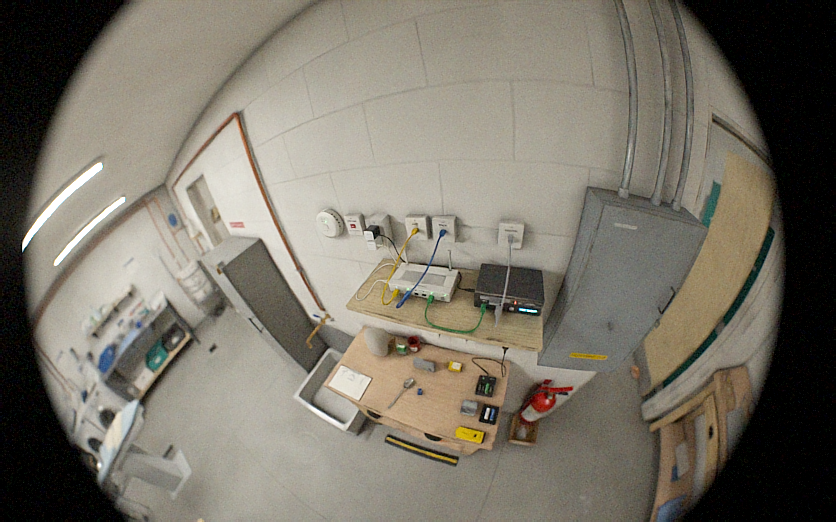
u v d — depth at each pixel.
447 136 0.504
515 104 0.386
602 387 1.245
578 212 0.461
